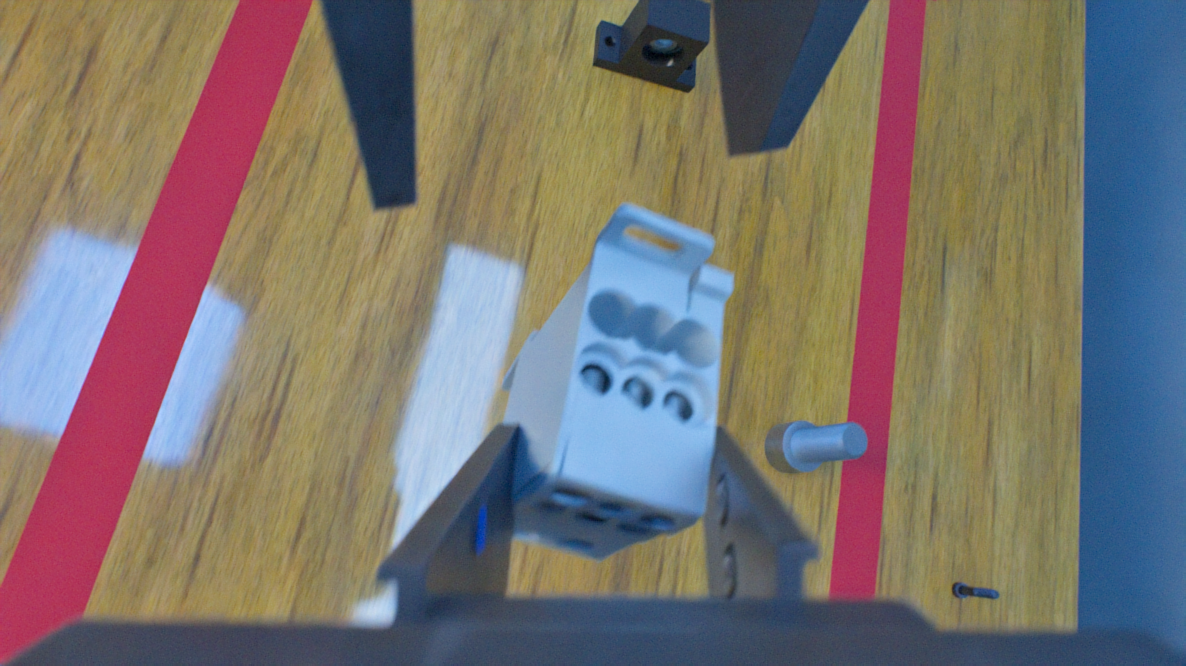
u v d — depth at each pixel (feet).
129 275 1.198
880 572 1.575
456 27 1.488
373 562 1.239
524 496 0.443
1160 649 0.207
